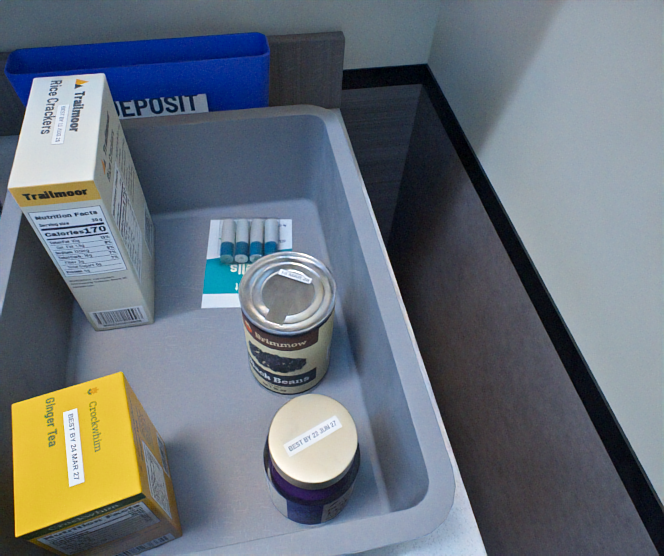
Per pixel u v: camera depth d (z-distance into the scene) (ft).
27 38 2.002
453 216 2.315
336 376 1.546
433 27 2.284
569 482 1.666
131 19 2.018
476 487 2.441
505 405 2.042
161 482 1.180
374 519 0.968
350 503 1.336
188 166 1.756
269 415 1.466
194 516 1.303
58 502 0.921
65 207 1.189
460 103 2.129
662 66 1.131
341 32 2.114
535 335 1.759
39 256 1.452
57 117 1.258
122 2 1.964
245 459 1.391
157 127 1.622
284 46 2.069
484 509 2.379
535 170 1.656
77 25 1.998
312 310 1.260
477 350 2.239
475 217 2.099
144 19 2.027
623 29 1.227
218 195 1.877
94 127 1.243
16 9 1.914
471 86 2.016
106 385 1.055
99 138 1.237
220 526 1.291
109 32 2.041
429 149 2.499
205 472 1.367
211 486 1.347
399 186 3.023
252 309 1.255
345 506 1.331
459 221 2.258
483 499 2.376
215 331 1.621
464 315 2.330
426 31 2.292
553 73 1.506
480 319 2.171
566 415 1.637
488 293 2.068
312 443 1.074
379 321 1.261
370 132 2.668
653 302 1.238
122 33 2.054
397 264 3.269
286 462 1.051
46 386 1.373
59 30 2.000
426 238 2.692
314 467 1.047
